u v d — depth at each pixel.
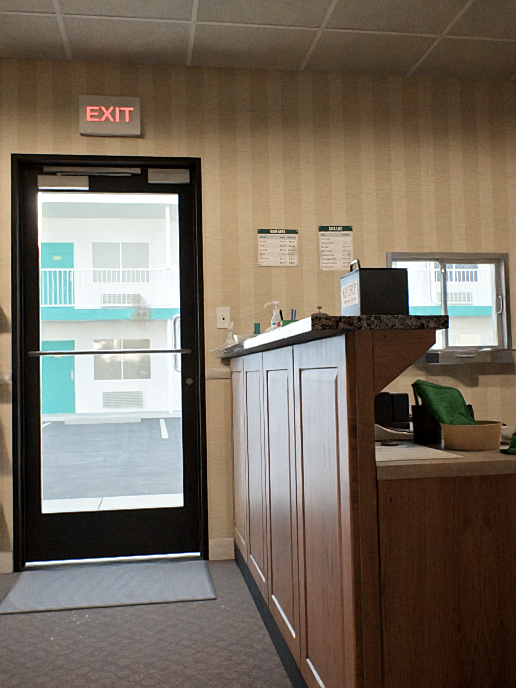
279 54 3.509
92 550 3.519
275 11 3.087
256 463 2.658
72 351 3.491
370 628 1.379
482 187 3.832
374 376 1.406
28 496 3.484
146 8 3.035
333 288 3.672
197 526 3.606
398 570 1.393
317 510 1.671
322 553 1.627
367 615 1.379
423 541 1.404
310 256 3.661
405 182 3.764
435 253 3.767
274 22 3.184
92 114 3.479
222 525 3.520
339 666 1.489
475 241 3.809
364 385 1.402
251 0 2.990
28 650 2.378
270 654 2.303
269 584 2.393
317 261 3.666
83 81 3.525
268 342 1.910
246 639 2.439
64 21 3.127
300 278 3.647
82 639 2.470
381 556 1.389
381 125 3.759
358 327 1.406
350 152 3.724
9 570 3.341
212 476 3.525
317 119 3.705
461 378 3.757
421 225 3.766
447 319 1.436
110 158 3.526
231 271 3.593
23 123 3.468
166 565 3.391
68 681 2.128
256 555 2.696
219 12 3.084
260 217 3.630
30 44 3.336
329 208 3.691
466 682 1.403
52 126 3.489
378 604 1.384
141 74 3.572
